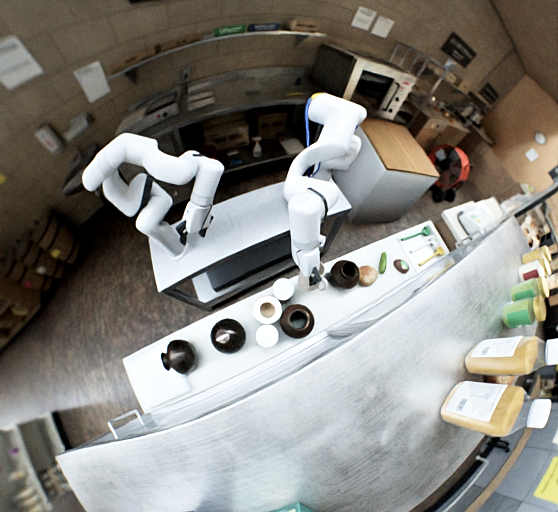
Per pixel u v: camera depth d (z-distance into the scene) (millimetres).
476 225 994
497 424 165
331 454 212
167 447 132
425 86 1849
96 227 941
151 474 86
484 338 369
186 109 743
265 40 702
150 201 436
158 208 461
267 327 578
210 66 696
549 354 173
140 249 1169
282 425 210
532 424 122
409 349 301
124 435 180
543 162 2241
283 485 172
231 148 1469
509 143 2775
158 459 112
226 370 591
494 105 2453
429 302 344
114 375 744
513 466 925
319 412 230
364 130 1323
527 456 889
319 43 929
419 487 217
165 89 584
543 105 1337
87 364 570
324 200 399
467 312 371
